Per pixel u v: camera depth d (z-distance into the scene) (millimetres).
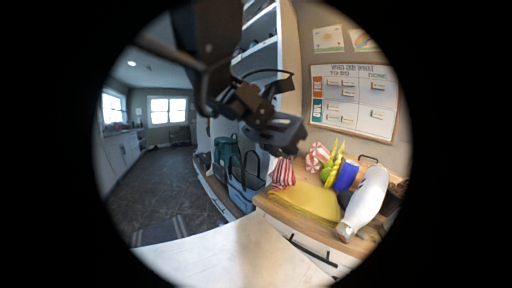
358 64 159
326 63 279
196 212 701
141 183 719
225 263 65
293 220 143
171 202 696
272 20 206
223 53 56
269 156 724
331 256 77
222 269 55
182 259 50
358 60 153
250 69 484
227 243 103
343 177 186
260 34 325
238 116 96
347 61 192
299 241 153
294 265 59
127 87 876
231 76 100
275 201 203
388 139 137
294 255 76
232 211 449
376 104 159
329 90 329
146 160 1354
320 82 351
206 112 83
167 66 982
